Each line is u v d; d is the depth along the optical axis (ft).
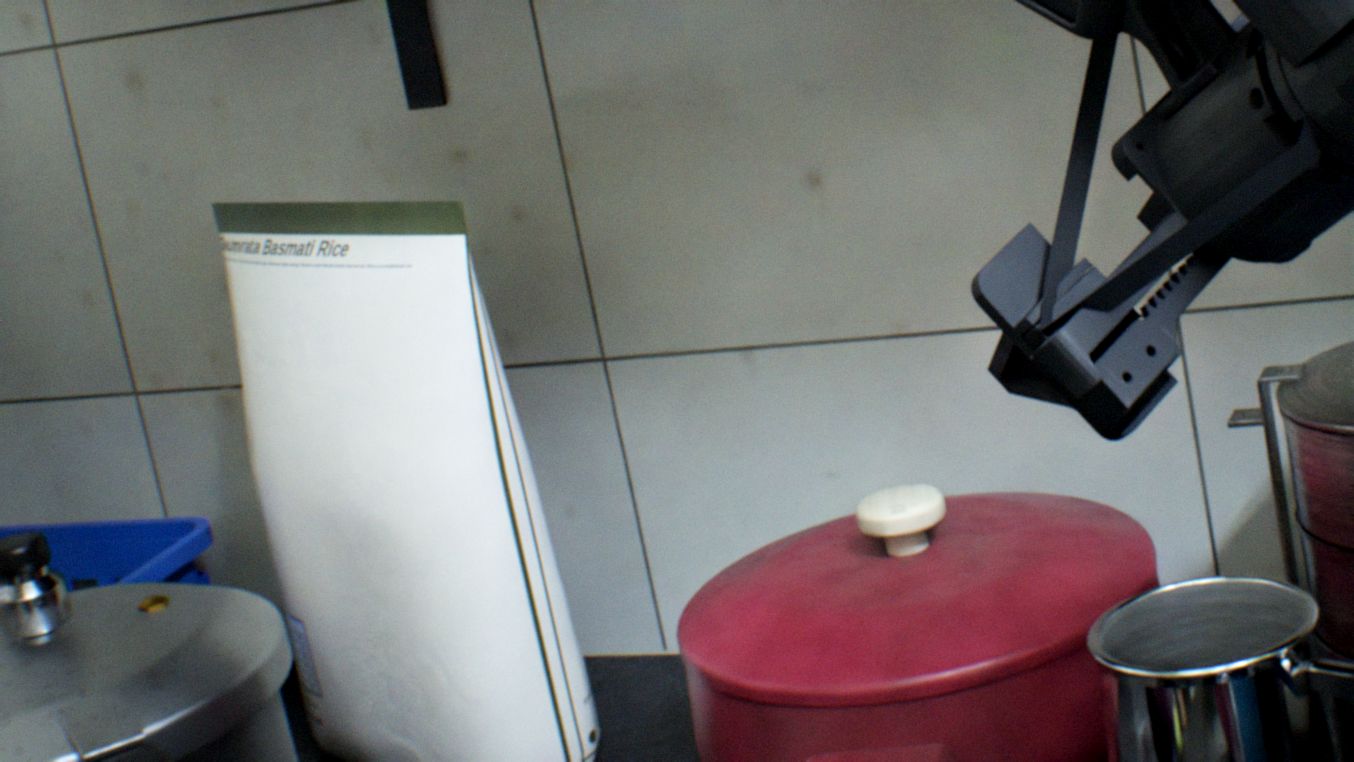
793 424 3.817
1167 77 2.120
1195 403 3.588
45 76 4.168
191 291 4.156
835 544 3.333
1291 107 1.980
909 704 2.939
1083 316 2.055
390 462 3.427
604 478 3.954
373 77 3.942
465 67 3.880
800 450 3.823
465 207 3.934
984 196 3.631
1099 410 2.084
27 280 4.277
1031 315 2.083
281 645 3.179
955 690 2.937
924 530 3.247
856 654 2.997
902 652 2.981
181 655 3.055
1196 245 2.029
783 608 3.139
